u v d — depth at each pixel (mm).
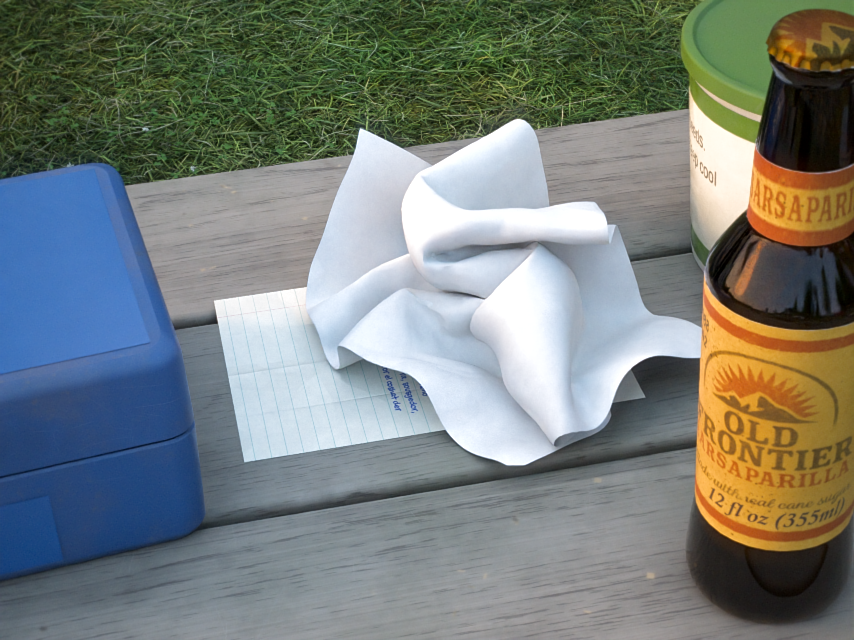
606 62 2600
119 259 683
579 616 637
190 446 656
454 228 735
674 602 641
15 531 647
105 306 655
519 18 2792
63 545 659
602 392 715
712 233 799
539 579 654
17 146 2473
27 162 2459
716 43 774
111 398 629
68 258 685
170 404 639
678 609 638
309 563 666
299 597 651
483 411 732
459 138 2458
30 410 621
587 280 787
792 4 805
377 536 678
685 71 2612
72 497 648
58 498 646
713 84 745
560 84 2586
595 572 656
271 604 648
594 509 686
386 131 2488
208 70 2663
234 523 699
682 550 664
